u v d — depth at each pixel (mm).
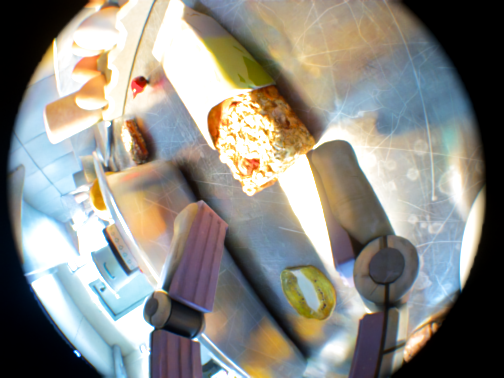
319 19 56
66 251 910
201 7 86
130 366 2579
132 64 168
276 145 75
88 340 2190
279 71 79
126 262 281
